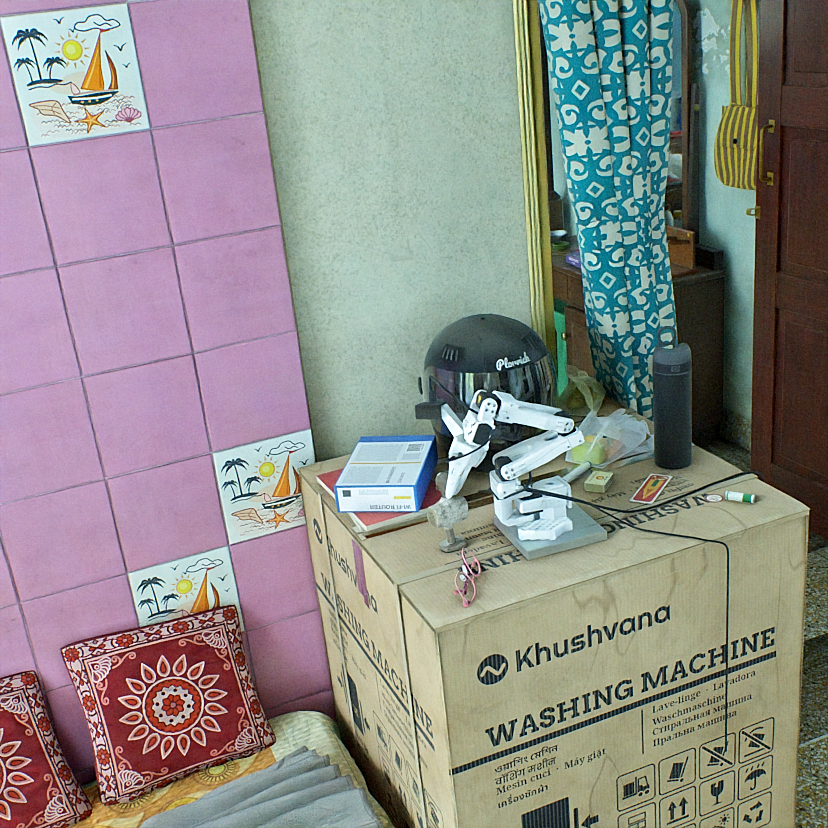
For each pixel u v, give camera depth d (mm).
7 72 1767
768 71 3153
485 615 1645
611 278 2192
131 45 1824
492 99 2130
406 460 1992
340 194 2075
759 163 3221
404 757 1961
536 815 1823
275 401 2130
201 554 2176
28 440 1972
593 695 1784
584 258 2196
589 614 1725
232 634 2213
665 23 2046
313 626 2330
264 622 2282
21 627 2082
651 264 2209
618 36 2016
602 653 1762
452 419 1761
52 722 2174
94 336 1956
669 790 1928
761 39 3146
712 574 1798
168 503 2114
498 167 2181
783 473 3537
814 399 3330
